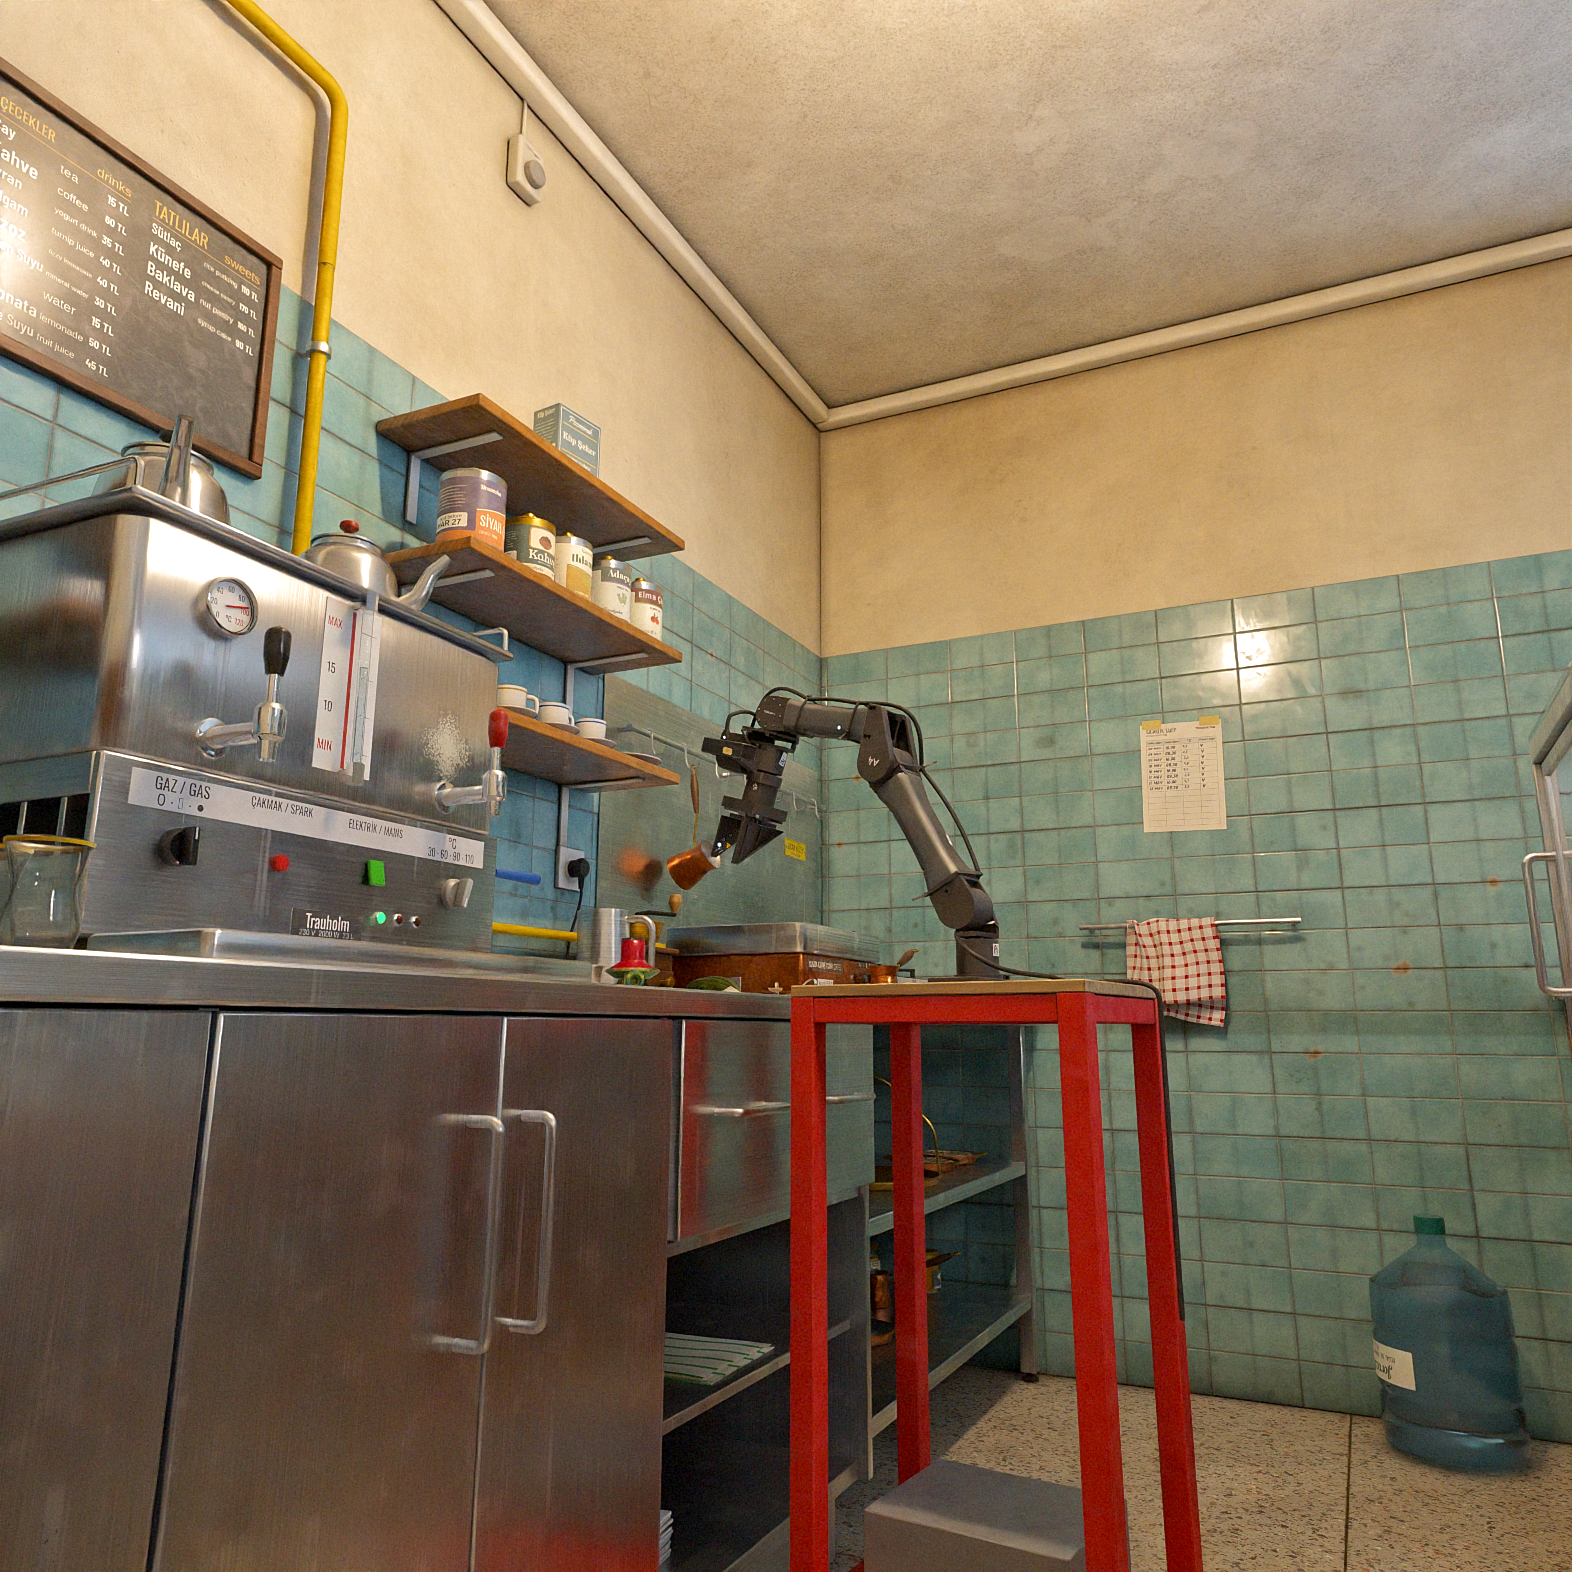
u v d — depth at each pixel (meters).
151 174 1.663
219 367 1.743
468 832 1.540
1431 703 2.964
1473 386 3.073
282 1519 0.931
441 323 2.219
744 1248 2.157
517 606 2.144
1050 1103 3.161
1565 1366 2.600
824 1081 1.648
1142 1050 1.685
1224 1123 2.974
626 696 2.668
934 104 2.593
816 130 2.666
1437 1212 2.750
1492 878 2.835
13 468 1.466
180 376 1.681
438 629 1.523
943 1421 2.669
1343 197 2.886
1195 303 3.294
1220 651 3.207
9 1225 0.767
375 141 2.106
